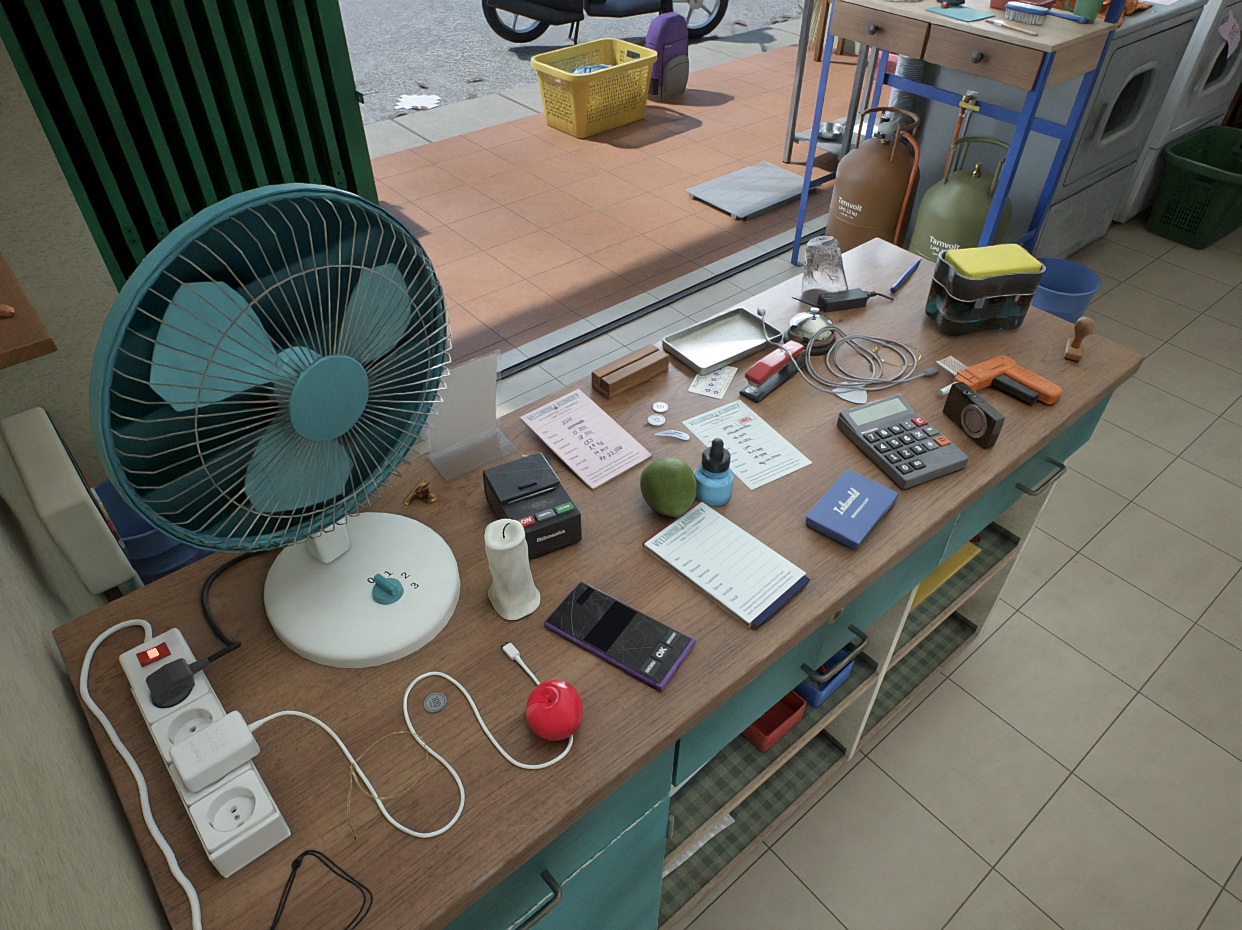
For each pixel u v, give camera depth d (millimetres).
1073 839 1612
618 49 4477
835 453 1145
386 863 730
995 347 1344
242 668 878
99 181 1699
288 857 733
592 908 1013
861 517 1028
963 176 2753
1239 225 3554
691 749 943
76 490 1069
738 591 950
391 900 707
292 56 1864
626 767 801
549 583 968
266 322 713
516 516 979
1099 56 2460
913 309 1429
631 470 1115
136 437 623
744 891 1534
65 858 557
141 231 1880
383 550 964
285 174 1916
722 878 1477
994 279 1294
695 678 874
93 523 1088
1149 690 1863
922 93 2958
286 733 822
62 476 1089
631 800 903
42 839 531
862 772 1710
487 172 3951
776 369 1230
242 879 719
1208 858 1587
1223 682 1880
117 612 931
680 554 991
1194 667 1909
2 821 479
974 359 1318
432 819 760
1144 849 1599
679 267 3282
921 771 1713
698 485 1054
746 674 884
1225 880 1557
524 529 964
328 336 773
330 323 703
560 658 891
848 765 1722
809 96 4797
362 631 878
